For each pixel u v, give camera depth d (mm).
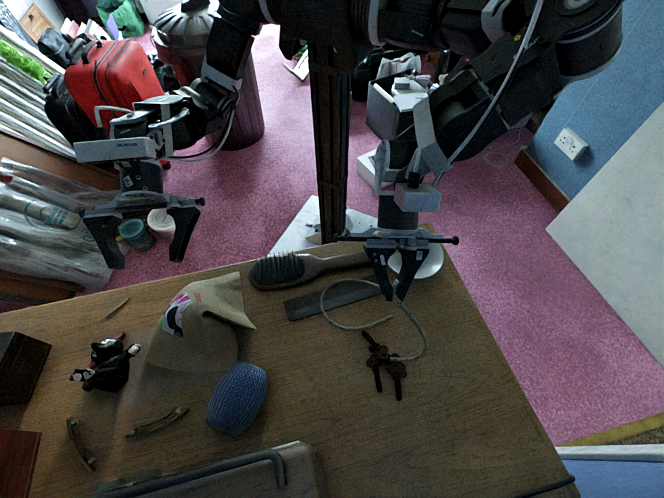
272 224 1726
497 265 1545
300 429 425
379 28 446
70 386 464
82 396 455
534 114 2102
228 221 1748
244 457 273
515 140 2078
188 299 471
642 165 1154
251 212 1780
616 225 1294
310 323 509
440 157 368
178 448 416
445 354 476
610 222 1315
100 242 444
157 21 1585
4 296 1315
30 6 2634
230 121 619
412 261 434
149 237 1616
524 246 1604
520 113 347
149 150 410
